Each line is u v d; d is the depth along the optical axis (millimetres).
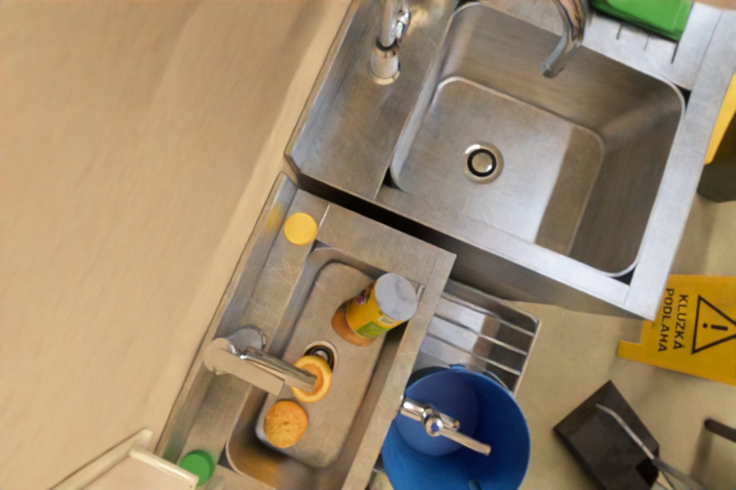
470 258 859
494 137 978
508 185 965
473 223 718
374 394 756
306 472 781
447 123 981
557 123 981
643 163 802
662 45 753
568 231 954
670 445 1514
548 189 964
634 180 811
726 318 1210
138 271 380
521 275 804
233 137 458
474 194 963
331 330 837
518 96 974
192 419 698
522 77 906
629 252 737
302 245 745
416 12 760
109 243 322
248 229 632
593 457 1397
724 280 1237
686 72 747
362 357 832
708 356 1234
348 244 745
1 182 211
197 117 372
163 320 473
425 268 740
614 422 1520
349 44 706
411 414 738
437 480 1008
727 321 1206
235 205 543
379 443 708
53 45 208
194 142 384
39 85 210
